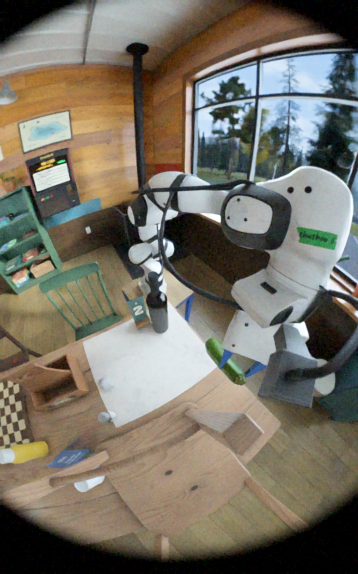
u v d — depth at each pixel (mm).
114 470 87
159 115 1411
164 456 219
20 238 1398
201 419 152
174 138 1475
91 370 447
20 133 660
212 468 179
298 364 73
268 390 70
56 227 1804
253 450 214
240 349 199
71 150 1275
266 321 113
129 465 100
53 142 1033
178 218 2061
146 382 438
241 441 62
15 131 603
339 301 560
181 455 222
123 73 783
